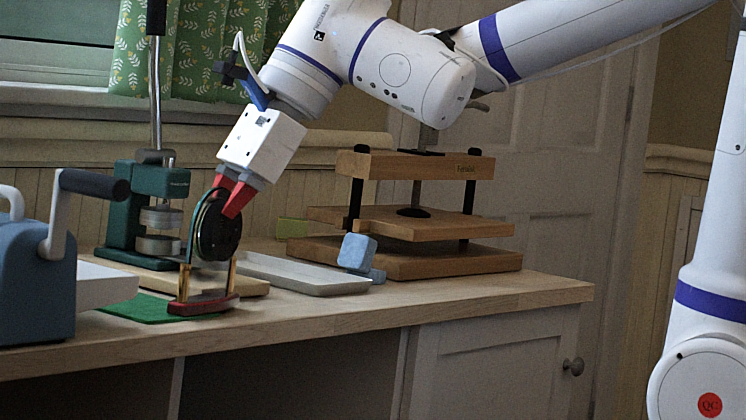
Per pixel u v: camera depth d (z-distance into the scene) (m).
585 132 3.755
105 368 1.991
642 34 3.901
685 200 4.049
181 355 1.878
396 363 2.316
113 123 2.465
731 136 1.872
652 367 4.103
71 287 1.730
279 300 2.159
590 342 3.897
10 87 2.266
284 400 2.431
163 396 1.934
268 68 2.016
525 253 3.591
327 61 2.006
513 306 2.492
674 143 4.090
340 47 2.003
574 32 2.074
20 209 1.713
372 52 1.991
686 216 4.046
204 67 2.474
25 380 2.070
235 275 2.195
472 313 2.395
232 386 2.491
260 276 2.277
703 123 4.046
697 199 4.030
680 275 1.907
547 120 3.609
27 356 1.684
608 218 3.895
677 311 1.896
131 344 1.807
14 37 2.420
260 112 2.020
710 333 1.848
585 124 3.750
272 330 2.010
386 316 2.211
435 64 1.978
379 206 2.729
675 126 4.090
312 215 2.586
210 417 2.514
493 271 2.669
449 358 2.409
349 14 2.014
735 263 1.855
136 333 1.830
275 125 1.971
